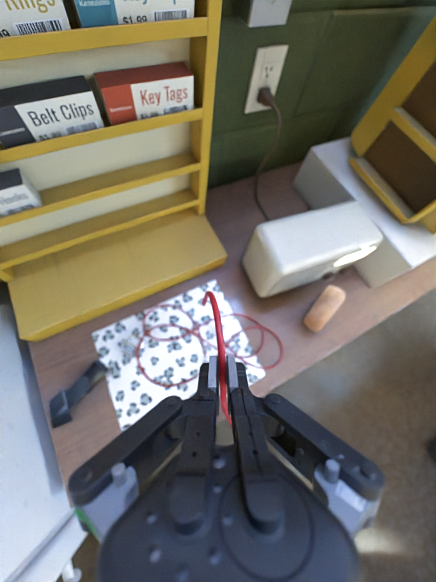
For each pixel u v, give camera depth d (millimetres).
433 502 1187
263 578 63
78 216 475
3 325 485
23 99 257
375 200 568
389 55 566
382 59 567
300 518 77
